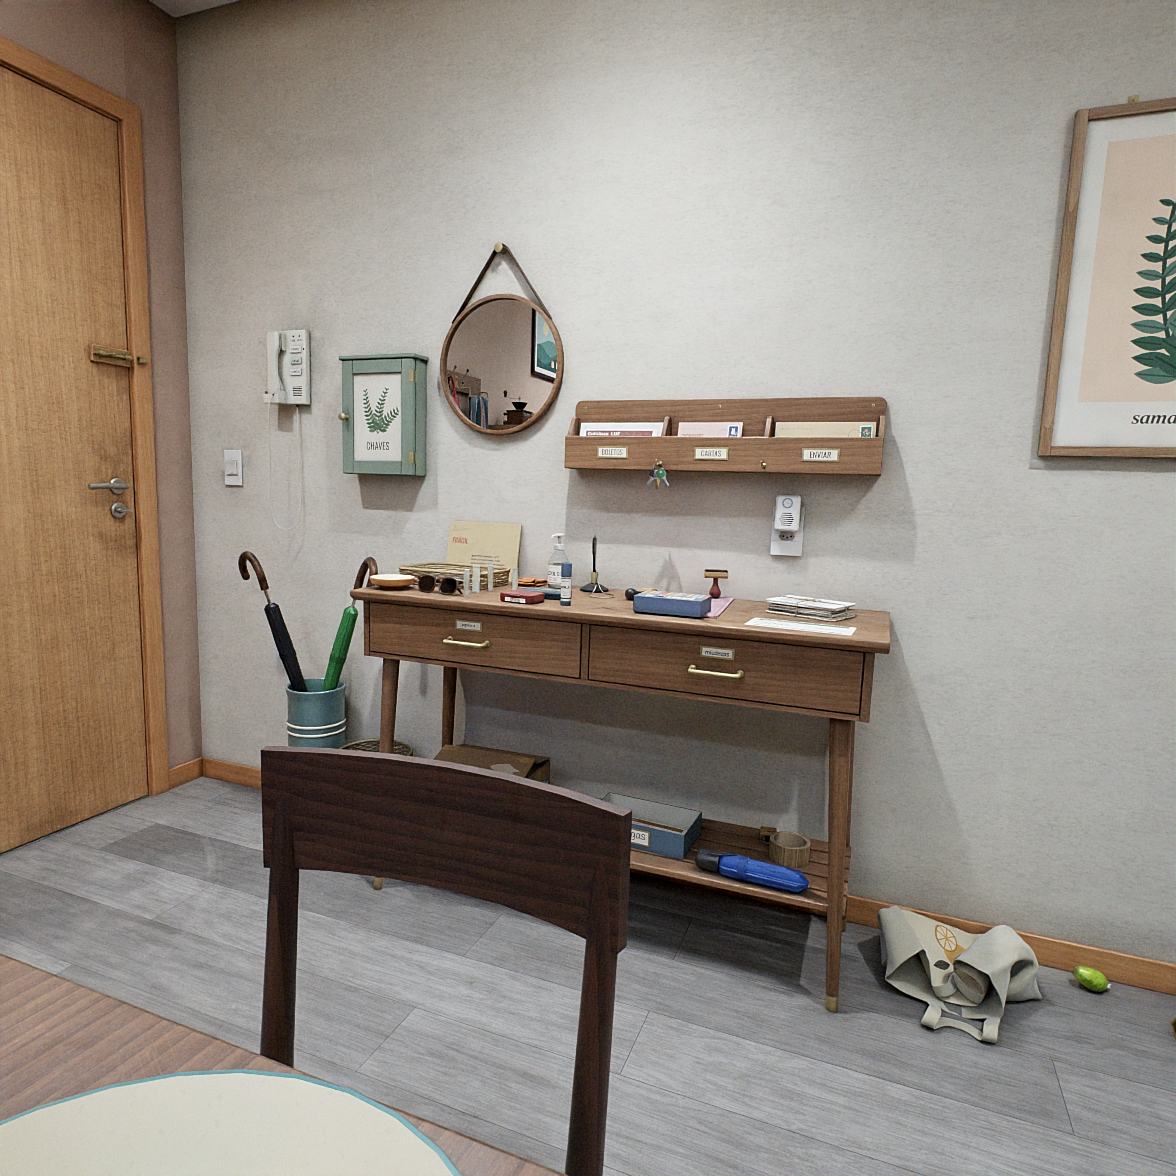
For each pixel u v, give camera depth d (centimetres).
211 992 159.1
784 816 197.2
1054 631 169.7
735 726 199.3
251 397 247.0
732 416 189.4
